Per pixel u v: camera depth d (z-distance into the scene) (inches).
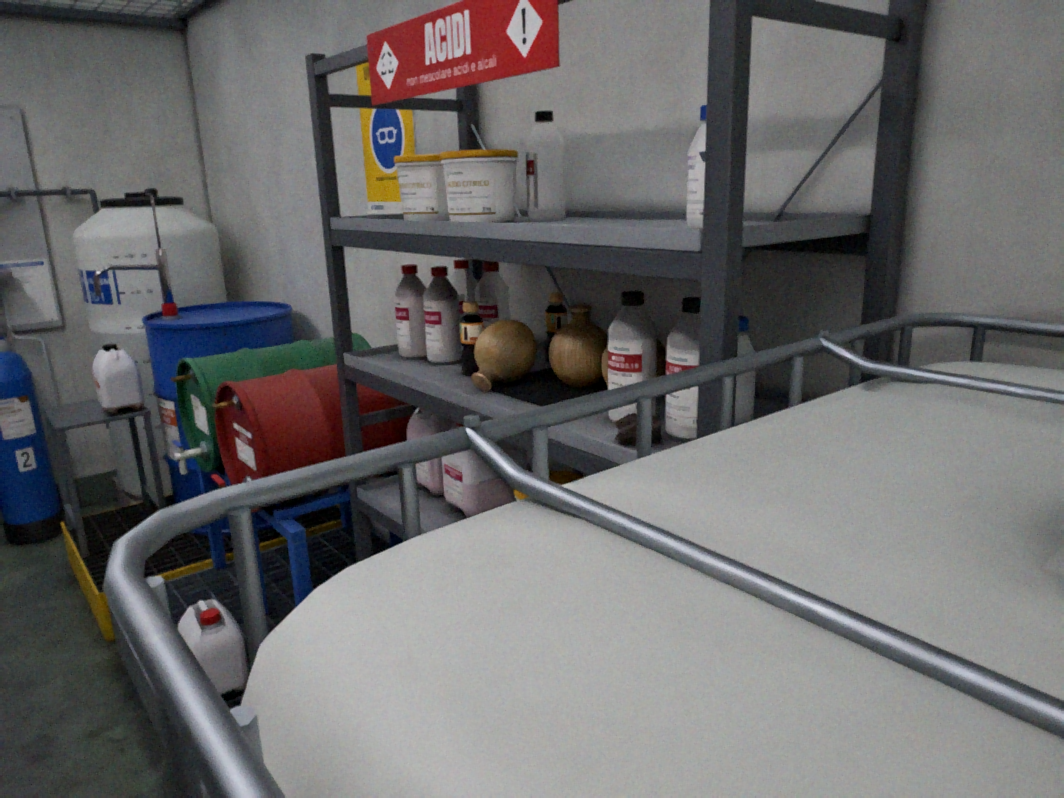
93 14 140.50
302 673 17.49
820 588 19.42
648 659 16.00
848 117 50.99
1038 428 29.20
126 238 131.36
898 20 45.19
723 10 35.96
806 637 16.49
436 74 55.04
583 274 74.34
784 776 12.82
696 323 50.64
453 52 52.94
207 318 123.89
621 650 16.36
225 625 82.37
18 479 137.73
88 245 132.61
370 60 61.88
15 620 115.78
